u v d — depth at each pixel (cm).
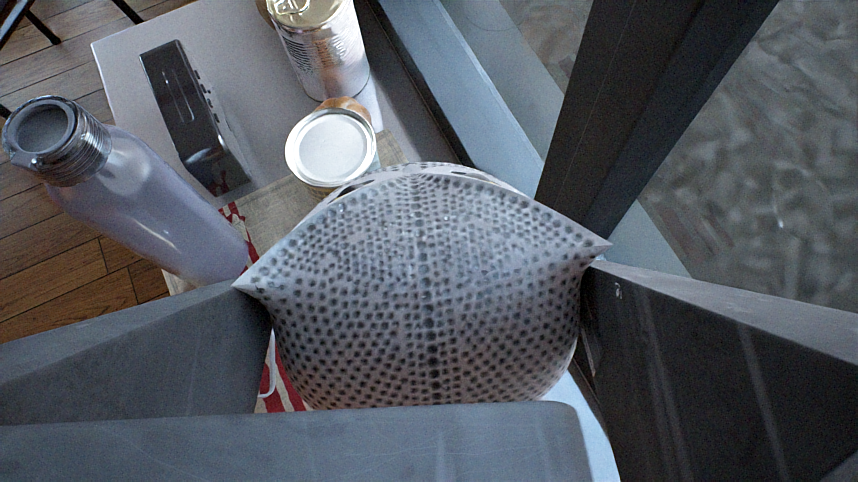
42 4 170.3
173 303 9.8
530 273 11.9
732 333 6.6
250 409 12.0
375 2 57.7
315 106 56.6
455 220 12.4
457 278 11.8
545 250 12.1
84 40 164.5
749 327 6.2
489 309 11.8
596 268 11.9
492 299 11.8
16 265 139.8
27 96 158.3
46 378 5.8
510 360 12.0
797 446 5.5
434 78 52.8
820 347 5.2
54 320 134.1
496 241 12.1
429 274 11.8
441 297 11.8
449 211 12.6
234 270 48.9
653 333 8.9
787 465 5.7
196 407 9.4
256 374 12.5
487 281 11.8
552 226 12.4
